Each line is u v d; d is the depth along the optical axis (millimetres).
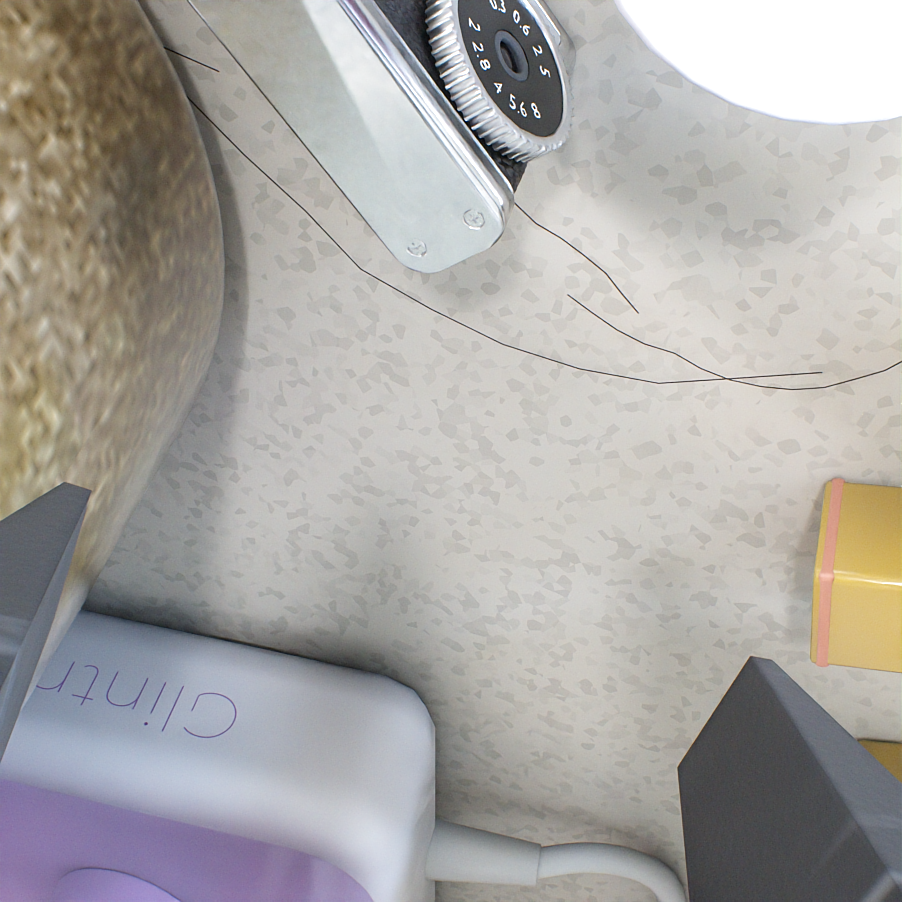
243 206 222
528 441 239
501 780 305
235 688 276
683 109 193
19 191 167
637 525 246
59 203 173
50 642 189
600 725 285
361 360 237
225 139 214
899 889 77
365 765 266
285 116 164
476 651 279
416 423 243
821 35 116
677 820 299
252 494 265
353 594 276
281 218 221
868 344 211
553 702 283
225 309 236
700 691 271
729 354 218
